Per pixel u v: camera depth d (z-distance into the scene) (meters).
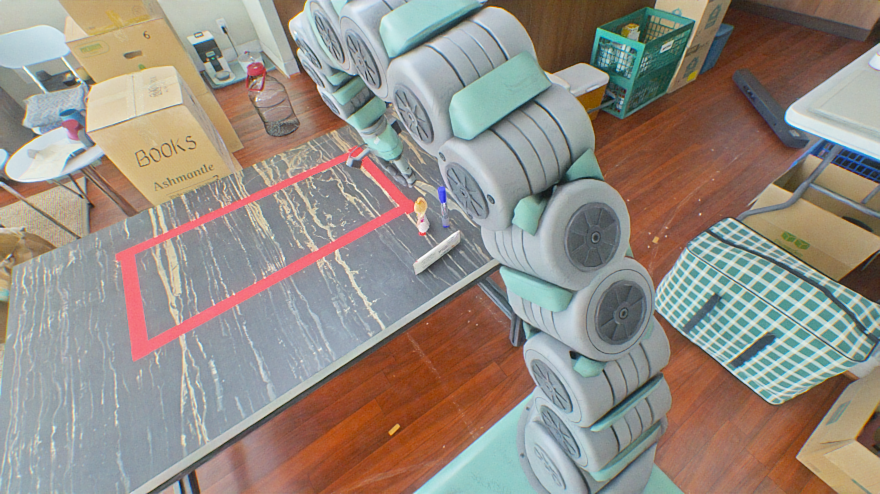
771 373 1.270
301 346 0.819
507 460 0.545
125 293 0.947
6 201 2.451
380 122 0.687
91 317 0.908
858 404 1.166
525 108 0.288
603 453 0.375
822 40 3.019
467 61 0.276
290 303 0.892
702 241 1.356
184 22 3.213
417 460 1.323
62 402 0.777
